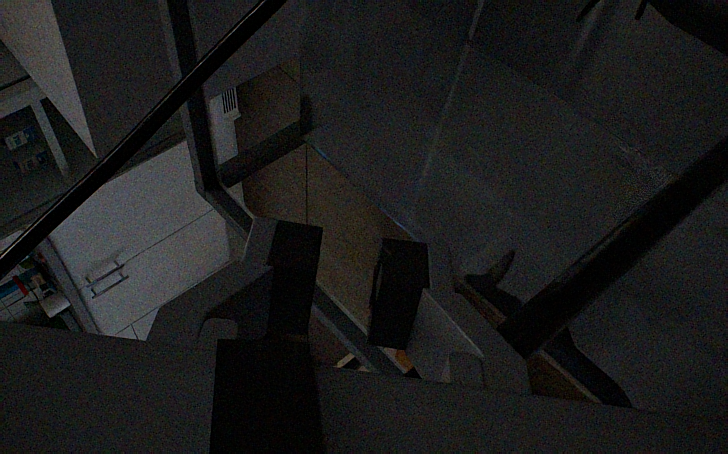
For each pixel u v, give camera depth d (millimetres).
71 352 96
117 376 94
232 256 3630
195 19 686
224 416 88
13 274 3322
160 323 113
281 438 86
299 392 94
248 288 126
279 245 137
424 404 98
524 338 427
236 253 3638
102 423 88
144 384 94
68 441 85
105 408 90
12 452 83
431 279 136
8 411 87
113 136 1121
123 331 3261
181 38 709
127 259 2925
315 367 102
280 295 136
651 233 482
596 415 103
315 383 99
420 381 103
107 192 2479
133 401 91
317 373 101
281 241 138
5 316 3475
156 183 2737
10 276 3317
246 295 126
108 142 1124
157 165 2568
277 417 89
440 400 100
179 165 2761
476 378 114
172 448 87
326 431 92
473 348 121
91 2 888
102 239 2733
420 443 93
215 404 90
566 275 458
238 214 883
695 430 103
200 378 96
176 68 744
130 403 91
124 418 89
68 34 901
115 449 85
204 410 92
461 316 127
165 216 2913
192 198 2960
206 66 334
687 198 502
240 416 88
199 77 336
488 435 96
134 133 337
